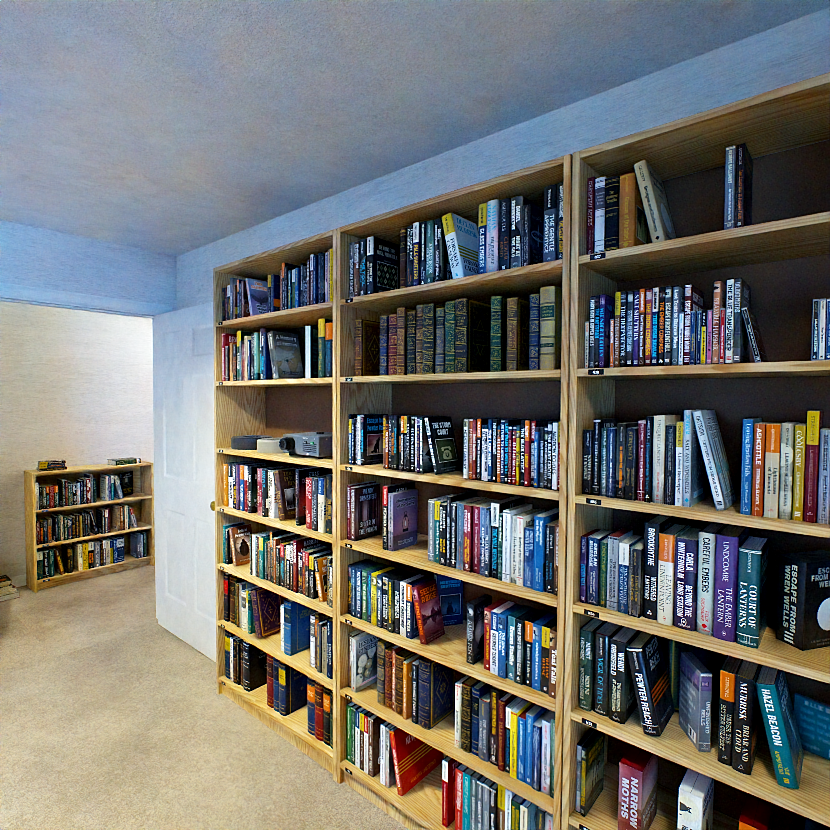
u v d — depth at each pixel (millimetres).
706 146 1252
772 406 1297
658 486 1245
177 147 1930
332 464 1981
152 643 3134
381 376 1799
